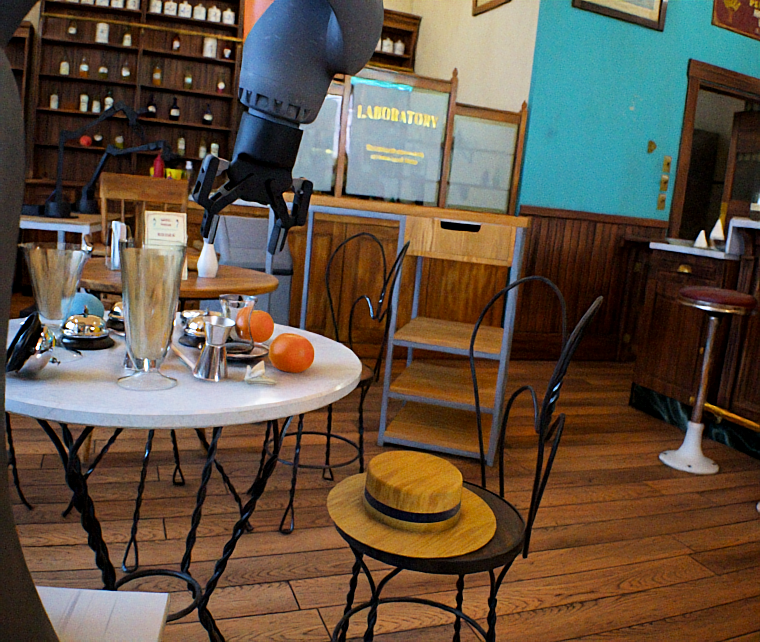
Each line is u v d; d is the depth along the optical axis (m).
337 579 1.821
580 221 4.737
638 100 4.732
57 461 2.354
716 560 2.114
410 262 4.329
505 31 4.773
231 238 3.199
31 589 0.418
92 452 2.469
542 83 4.433
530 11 4.480
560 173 4.610
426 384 2.880
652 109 4.789
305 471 2.502
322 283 4.142
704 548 2.193
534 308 4.733
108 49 5.462
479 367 4.430
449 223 3.128
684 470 2.897
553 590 1.870
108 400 0.775
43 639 0.413
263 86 0.767
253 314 1.117
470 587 1.847
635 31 4.621
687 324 3.487
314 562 1.894
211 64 5.781
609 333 5.015
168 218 1.746
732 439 3.276
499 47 4.845
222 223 3.220
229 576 1.780
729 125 6.639
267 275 2.028
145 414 0.754
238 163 0.812
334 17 0.726
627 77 4.664
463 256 2.644
